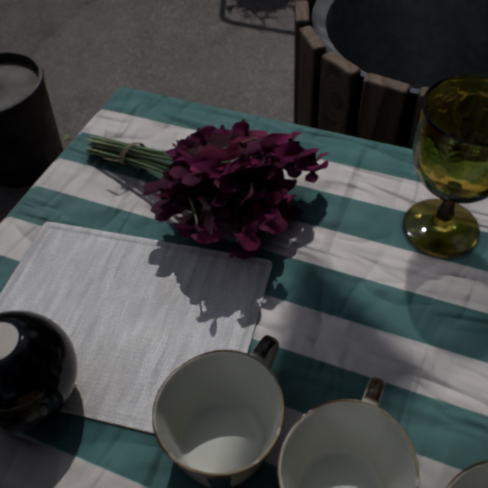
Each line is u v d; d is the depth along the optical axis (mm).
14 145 1554
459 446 420
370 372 461
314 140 639
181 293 515
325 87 809
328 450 414
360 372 461
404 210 567
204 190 514
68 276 533
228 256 539
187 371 402
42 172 1680
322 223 562
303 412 442
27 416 393
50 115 1627
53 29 2233
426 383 452
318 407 377
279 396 385
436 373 457
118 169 625
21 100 1477
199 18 2232
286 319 495
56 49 2143
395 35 1071
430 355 467
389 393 449
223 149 502
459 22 1029
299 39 835
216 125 664
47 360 397
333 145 632
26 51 2144
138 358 476
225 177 473
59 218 583
